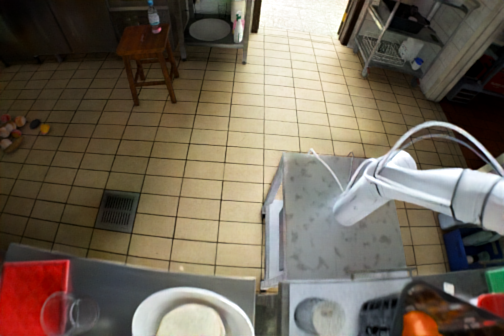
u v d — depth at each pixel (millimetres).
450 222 1382
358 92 2053
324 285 496
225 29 2014
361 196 619
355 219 711
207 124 1754
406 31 1760
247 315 462
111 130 1682
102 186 1468
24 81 1910
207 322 415
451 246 1342
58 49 1883
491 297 427
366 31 2138
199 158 1615
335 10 2850
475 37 1494
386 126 1882
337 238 748
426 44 2098
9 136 1601
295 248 726
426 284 334
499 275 498
